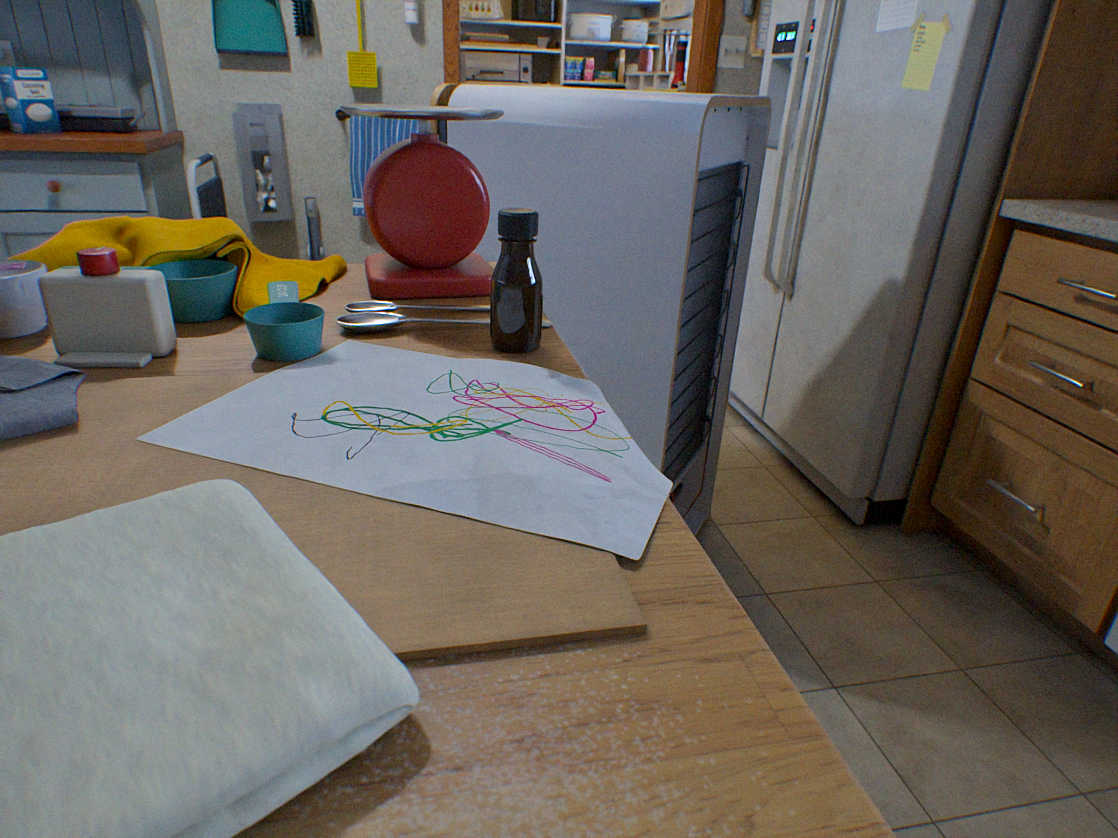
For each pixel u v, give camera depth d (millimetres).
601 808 218
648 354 1362
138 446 406
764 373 2405
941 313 1781
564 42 5046
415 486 375
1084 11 1491
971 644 1623
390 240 707
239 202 2672
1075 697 1490
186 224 722
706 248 1456
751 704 258
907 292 1738
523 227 542
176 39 2421
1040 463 1615
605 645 282
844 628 1656
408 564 317
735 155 1570
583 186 1300
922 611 1721
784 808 221
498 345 580
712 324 1679
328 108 2601
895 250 1742
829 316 2024
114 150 2129
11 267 569
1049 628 1683
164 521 305
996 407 1724
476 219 722
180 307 609
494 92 1340
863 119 1833
